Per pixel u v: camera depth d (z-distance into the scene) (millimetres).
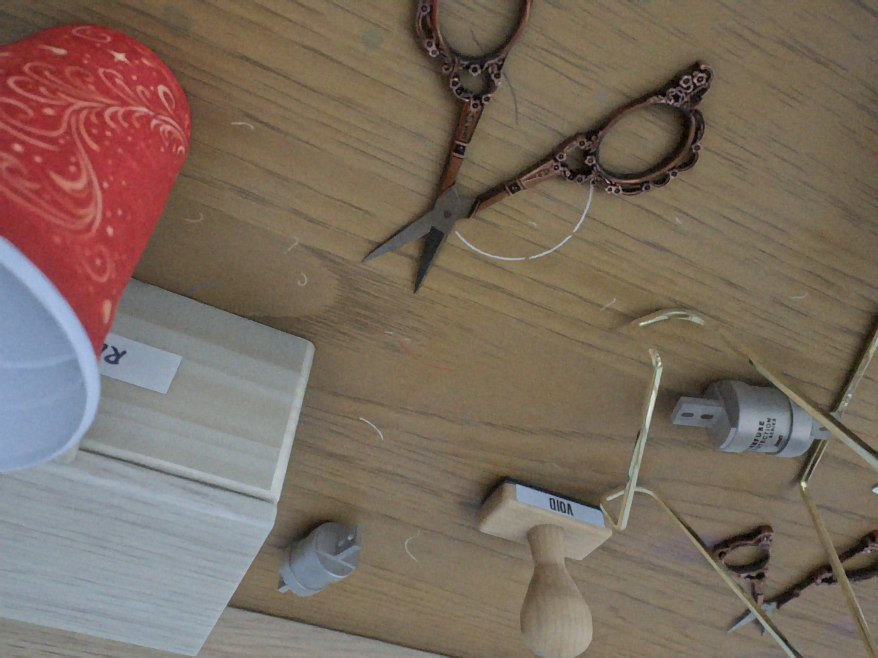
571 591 288
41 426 147
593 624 422
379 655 434
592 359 269
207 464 206
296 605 414
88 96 152
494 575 384
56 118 140
